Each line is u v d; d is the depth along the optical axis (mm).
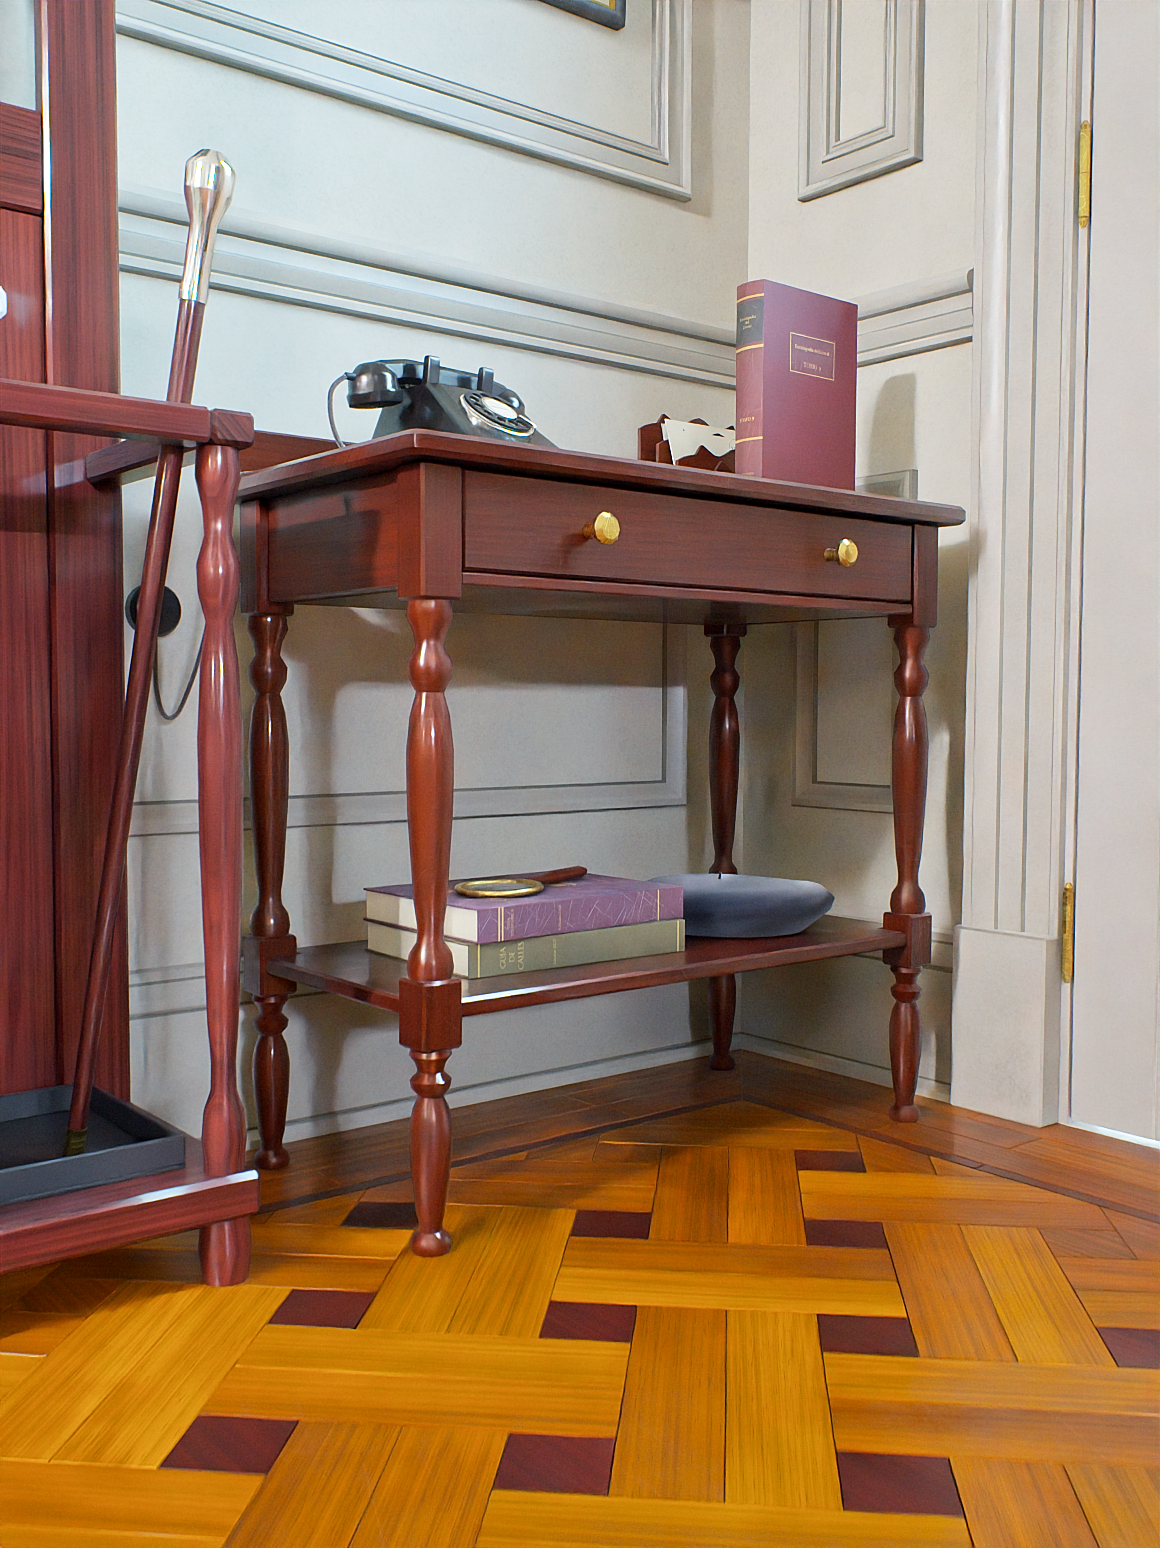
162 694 1628
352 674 1779
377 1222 1452
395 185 1786
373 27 1757
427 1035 1339
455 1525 917
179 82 1608
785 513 1611
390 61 1765
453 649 1871
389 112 1771
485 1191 1546
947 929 1928
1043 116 1760
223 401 1658
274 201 1686
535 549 1396
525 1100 1901
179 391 1259
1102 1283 1305
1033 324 1775
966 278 1839
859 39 1995
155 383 1607
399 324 1796
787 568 1617
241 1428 1039
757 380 1710
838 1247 1391
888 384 1975
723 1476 977
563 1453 1006
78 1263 1344
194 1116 1653
